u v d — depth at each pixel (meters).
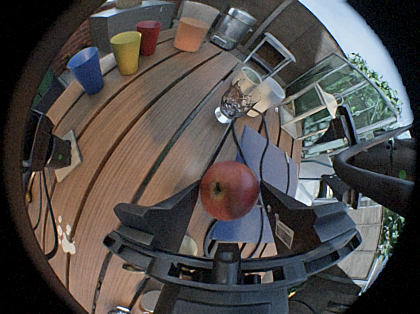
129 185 0.187
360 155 0.067
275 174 0.339
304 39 1.002
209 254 0.212
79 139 0.153
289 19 0.810
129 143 0.201
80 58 0.094
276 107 0.436
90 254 0.108
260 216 0.284
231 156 0.286
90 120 0.174
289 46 1.304
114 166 0.181
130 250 0.051
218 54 0.404
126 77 0.218
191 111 0.269
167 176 0.219
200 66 0.320
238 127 0.316
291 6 0.535
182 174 0.232
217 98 0.310
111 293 0.084
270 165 0.336
